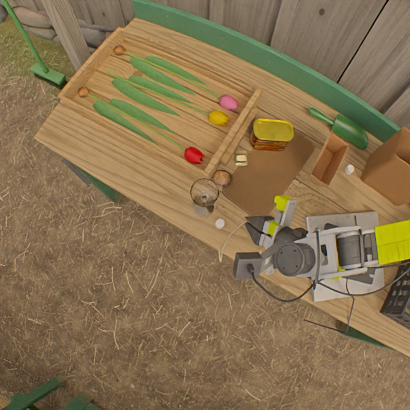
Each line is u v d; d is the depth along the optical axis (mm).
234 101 891
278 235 637
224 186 884
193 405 1510
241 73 961
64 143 911
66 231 1684
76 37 1284
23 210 1704
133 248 1672
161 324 1598
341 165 905
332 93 878
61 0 1013
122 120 913
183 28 962
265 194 881
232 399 1518
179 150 898
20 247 1662
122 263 1656
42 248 1664
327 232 539
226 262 1662
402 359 1538
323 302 829
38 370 1523
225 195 879
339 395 1510
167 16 933
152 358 1561
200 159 884
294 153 905
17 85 1876
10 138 1794
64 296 1616
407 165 684
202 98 931
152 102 927
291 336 1588
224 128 912
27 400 1051
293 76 914
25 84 1875
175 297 1626
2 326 1566
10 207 1707
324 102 939
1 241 1667
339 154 868
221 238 861
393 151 699
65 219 1697
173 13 905
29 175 1745
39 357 1540
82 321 1592
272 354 1569
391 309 761
